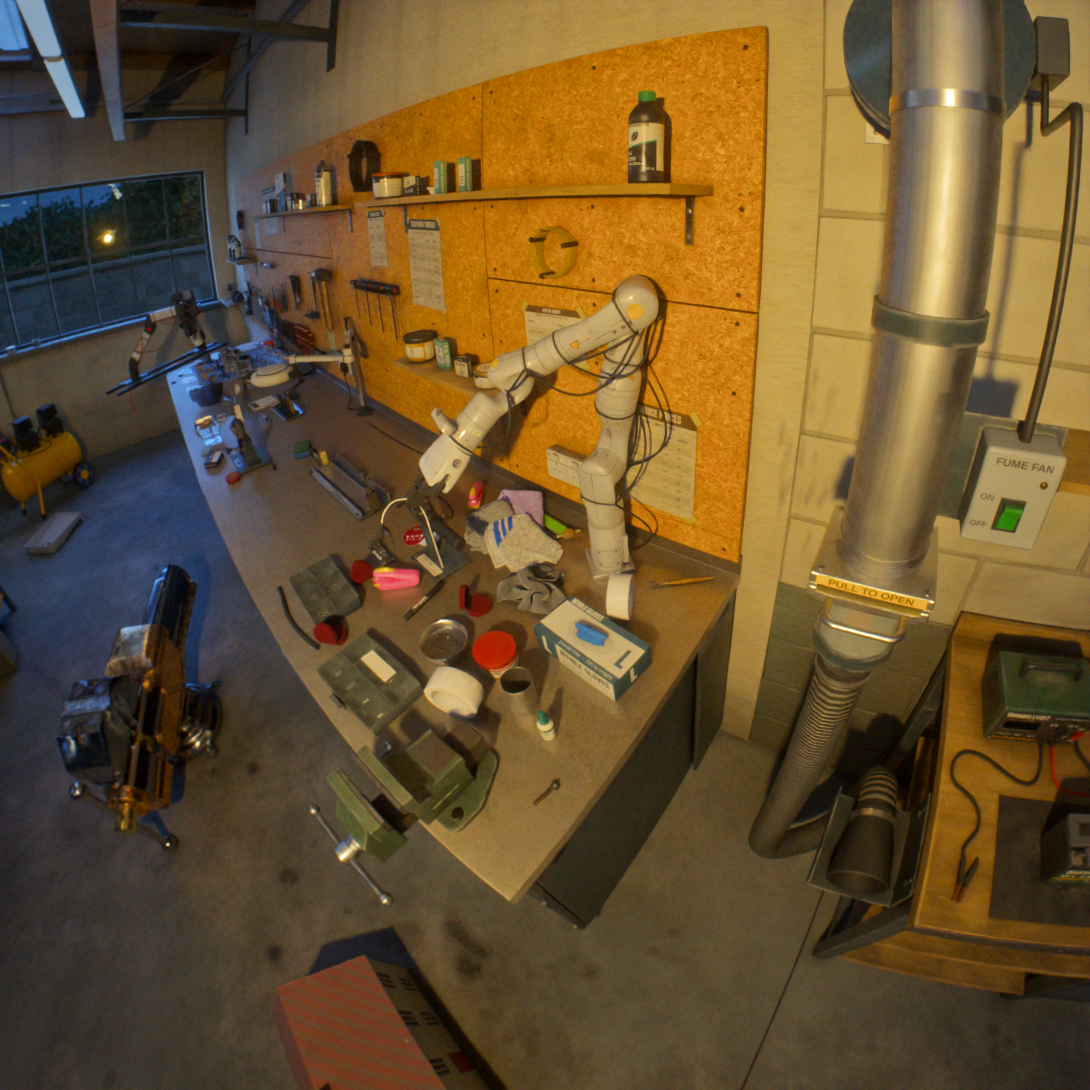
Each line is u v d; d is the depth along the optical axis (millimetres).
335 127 1614
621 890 752
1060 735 499
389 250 1472
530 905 666
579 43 969
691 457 1036
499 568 1051
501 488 1393
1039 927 229
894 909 378
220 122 2811
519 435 1321
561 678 763
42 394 1570
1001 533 371
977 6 279
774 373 937
